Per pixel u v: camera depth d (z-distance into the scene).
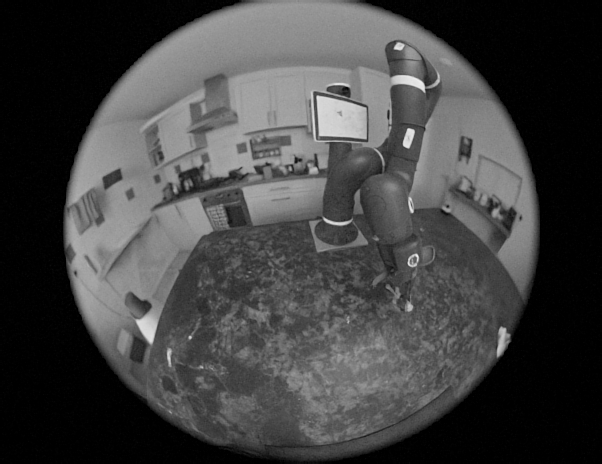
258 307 0.370
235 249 0.599
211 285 0.432
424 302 0.300
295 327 0.317
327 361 0.231
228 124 1.284
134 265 0.786
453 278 0.324
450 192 1.103
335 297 0.385
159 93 0.442
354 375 0.188
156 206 1.289
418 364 0.152
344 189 0.414
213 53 0.330
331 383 0.180
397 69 0.109
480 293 0.204
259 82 0.869
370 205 0.218
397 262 0.200
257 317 0.342
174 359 0.169
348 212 0.506
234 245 0.623
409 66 0.084
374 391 0.135
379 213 0.208
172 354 0.180
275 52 0.582
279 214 1.578
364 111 0.347
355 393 0.144
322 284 0.429
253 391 0.159
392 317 0.296
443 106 0.769
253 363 0.227
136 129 0.619
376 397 0.118
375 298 0.360
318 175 1.309
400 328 0.261
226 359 0.224
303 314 0.348
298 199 1.495
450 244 0.473
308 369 0.217
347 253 0.534
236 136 1.449
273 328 0.315
